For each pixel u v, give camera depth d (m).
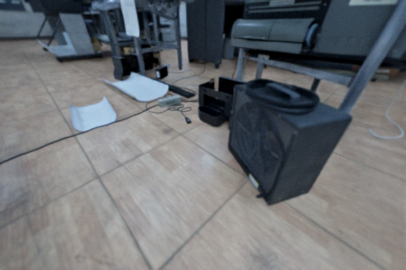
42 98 1.256
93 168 0.661
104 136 0.842
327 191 0.567
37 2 2.177
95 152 0.741
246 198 0.546
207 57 1.990
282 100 0.469
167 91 1.356
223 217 0.495
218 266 0.397
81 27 2.311
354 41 0.583
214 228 0.469
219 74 1.761
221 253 0.419
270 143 0.475
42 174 0.639
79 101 1.207
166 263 0.403
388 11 0.514
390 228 0.473
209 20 1.765
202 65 2.109
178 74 1.771
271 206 0.522
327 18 0.608
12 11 4.286
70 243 0.442
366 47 0.570
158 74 1.591
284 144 0.418
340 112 0.405
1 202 0.547
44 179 0.619
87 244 0.439
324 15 0.610
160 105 1.091
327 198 0.545
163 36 3.526
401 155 0.716
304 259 0.409
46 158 0.712
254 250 0.424
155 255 0.416
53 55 2.761
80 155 0.725
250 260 0.407
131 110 1.080
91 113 1.049
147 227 0.472
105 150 0.751
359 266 0.401
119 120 0.961
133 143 0.792
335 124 0.385
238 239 0.445
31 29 4.594
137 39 1.469
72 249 0.431
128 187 0.585
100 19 5.012
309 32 0.603
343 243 0.439
